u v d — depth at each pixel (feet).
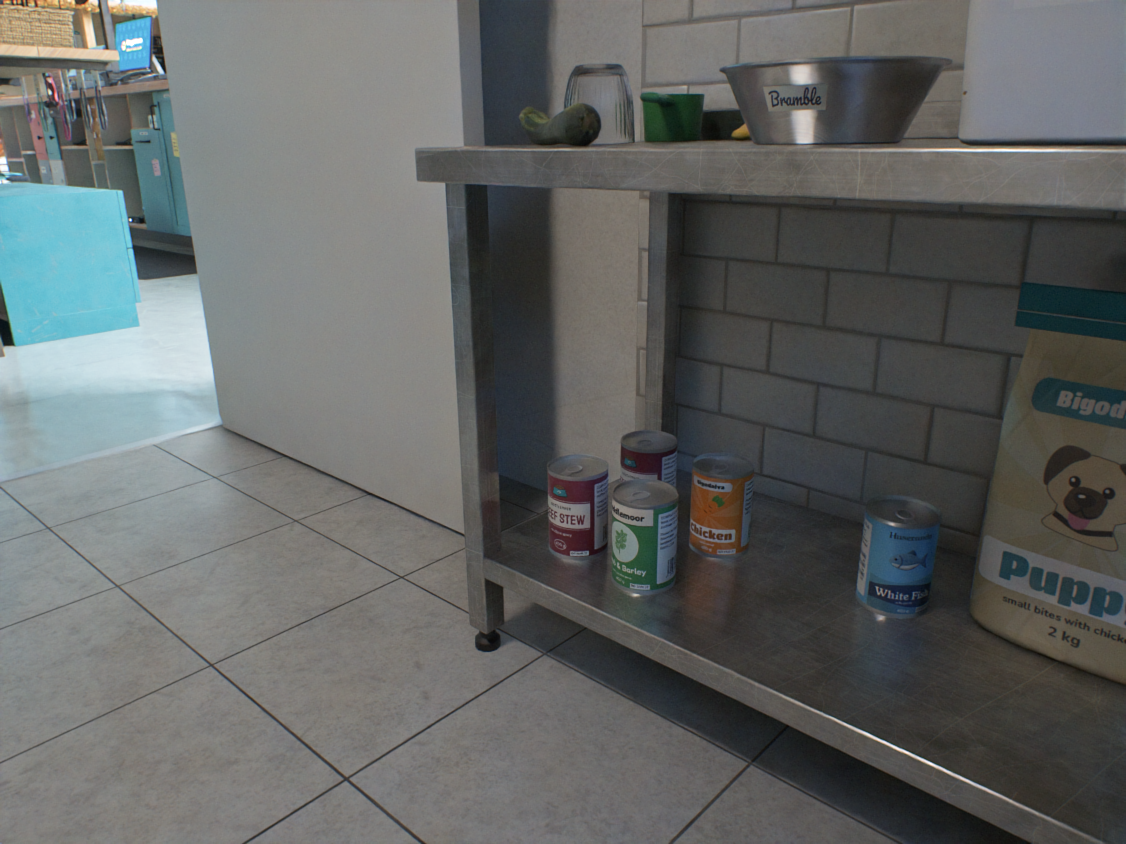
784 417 3.901
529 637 3.685
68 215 9.147
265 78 4.784
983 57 1.830
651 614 2.995
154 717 3.212
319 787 2.854
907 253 3.337
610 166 2.375
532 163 2.571
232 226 5.474
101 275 9.519
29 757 3.013
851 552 3.412
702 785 2.837
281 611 3.917
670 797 2.788
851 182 1.925
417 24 3.834
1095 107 1.720
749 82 2.314
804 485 3.923
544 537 3.578
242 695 3.331
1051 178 1.657
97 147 18.904
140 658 3.578
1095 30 1.684
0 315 9.143
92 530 4.759
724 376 4.068
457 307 3.125
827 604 3.041
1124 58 1.666
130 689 3.377
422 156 2.907
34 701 3.314
